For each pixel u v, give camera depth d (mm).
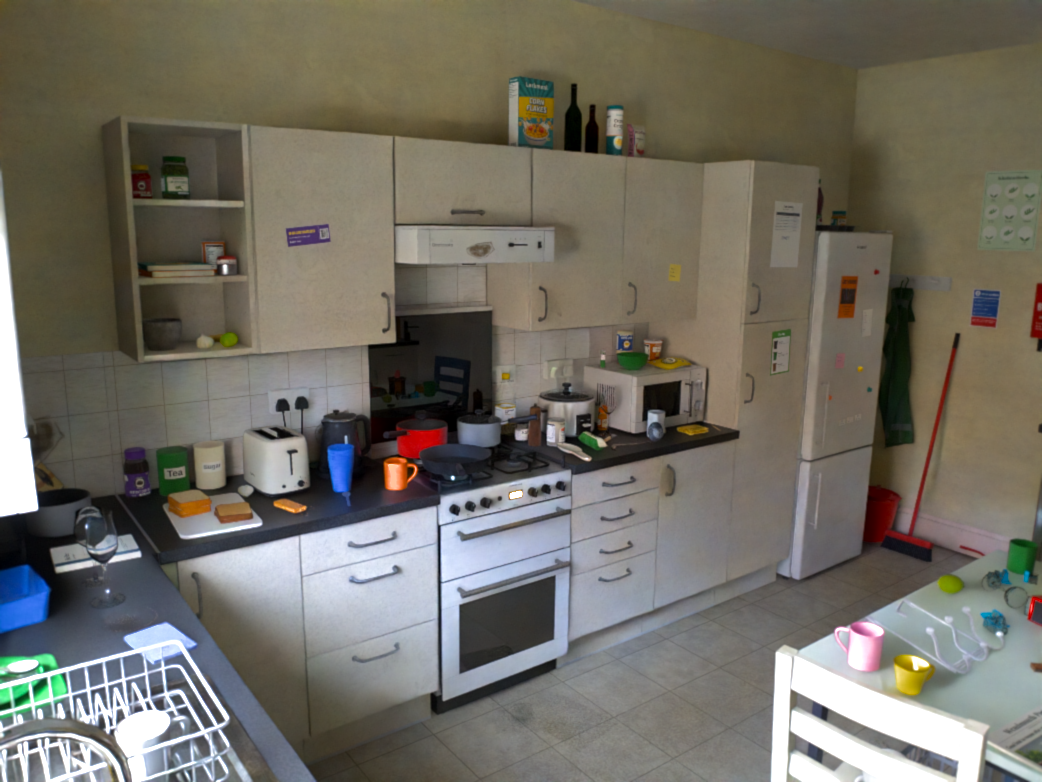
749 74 4270
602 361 3746
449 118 3250
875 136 4805
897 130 4692
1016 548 2525
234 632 2433
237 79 2740
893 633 2079
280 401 2952
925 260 4647
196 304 2766
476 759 2785
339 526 2566
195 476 2873
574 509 3197
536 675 3293
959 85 4380
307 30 2852
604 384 3706
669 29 3878
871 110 4806
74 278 2545
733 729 2967
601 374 3715
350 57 2963
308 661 2600
